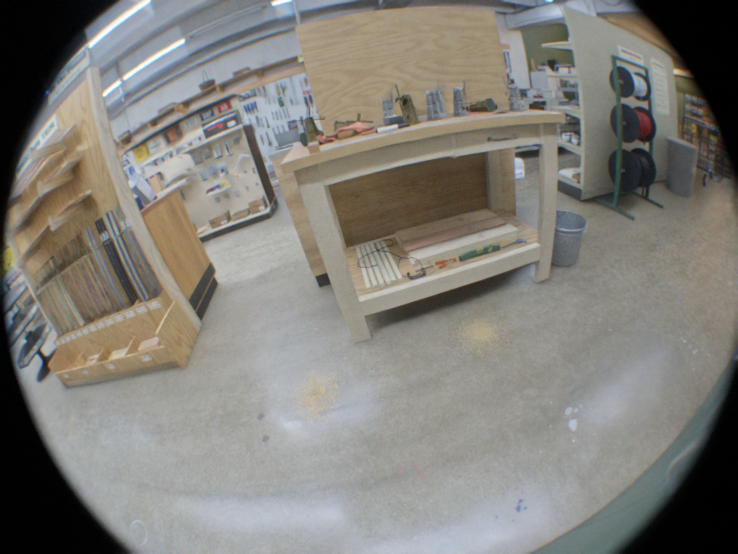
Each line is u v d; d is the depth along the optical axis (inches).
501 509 24.38
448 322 54.15
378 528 25.92
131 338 60.16
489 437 33.44
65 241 47.93
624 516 7.52
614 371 34.13
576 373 36.89
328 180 38.68
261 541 24.66
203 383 52.29
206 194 129.68
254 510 29.01
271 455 37.11
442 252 55.08
